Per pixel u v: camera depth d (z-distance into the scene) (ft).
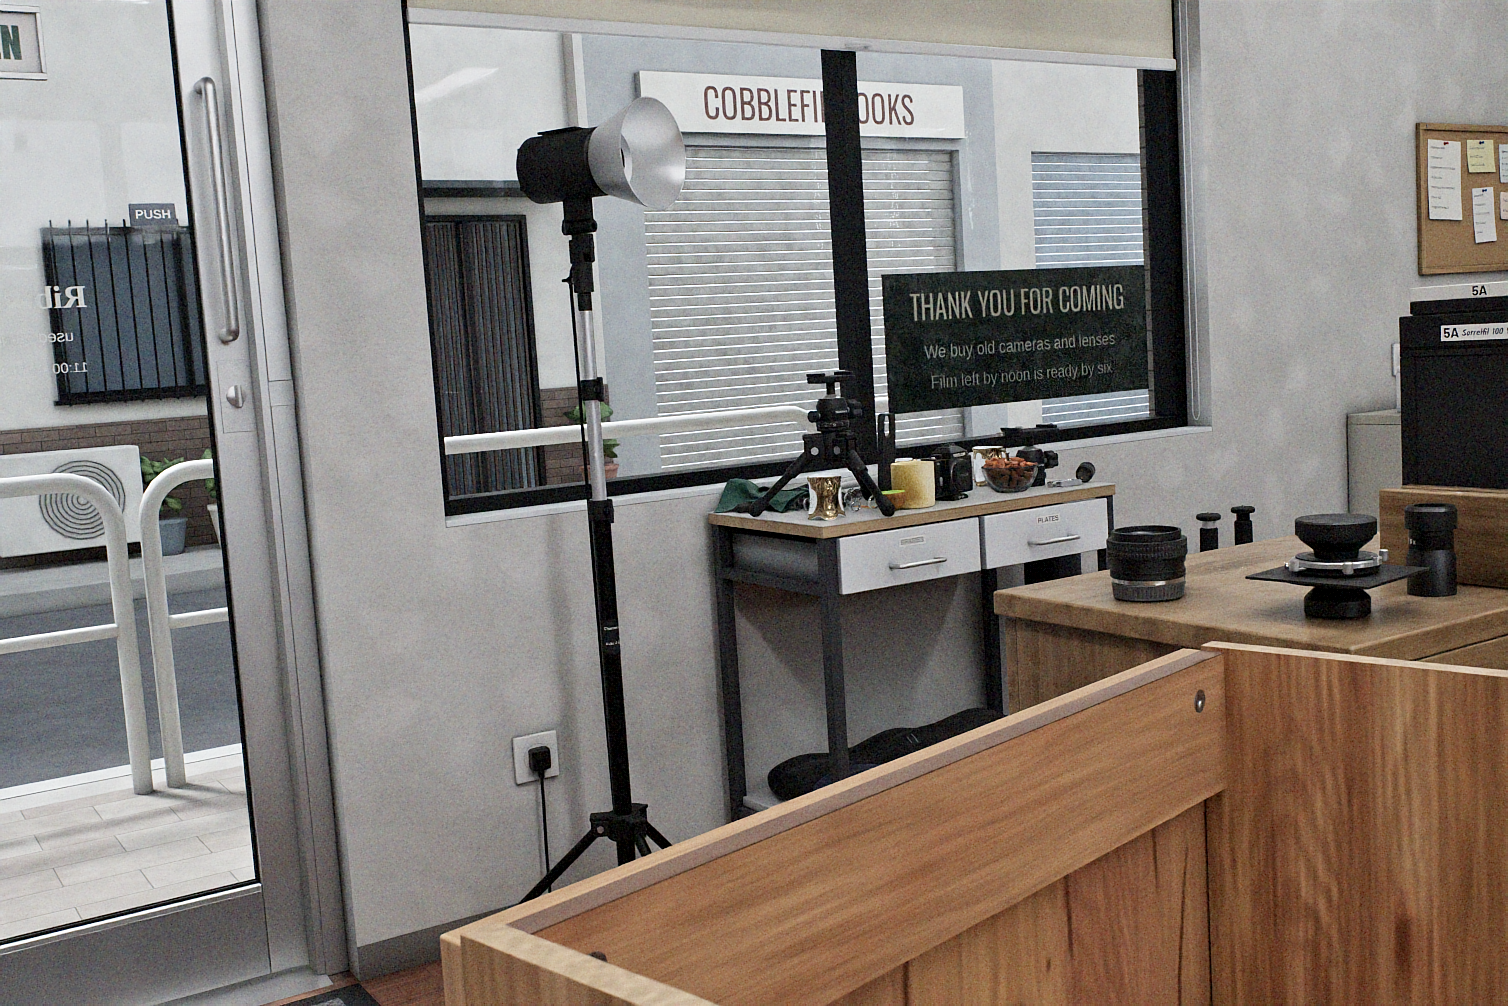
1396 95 12.914
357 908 8.318
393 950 8.440
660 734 9.306
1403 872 2.986
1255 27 11.898
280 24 7.833
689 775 9.436
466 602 8.567
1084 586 4.384
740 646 9.590
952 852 2.523
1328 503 12.717
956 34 10.500
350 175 8.074
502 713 8.725
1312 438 12.556
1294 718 3.107
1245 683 3.174
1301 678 3.086
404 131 8.221
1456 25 13.321
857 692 10.117
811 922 2.271
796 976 2.250
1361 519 3.696
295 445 8.190
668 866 2.099
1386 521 4.223
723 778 9.575
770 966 2.208
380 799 8.355
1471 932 2.907
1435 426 4.235
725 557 9.299
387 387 8.248
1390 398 13.100
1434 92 13.201
